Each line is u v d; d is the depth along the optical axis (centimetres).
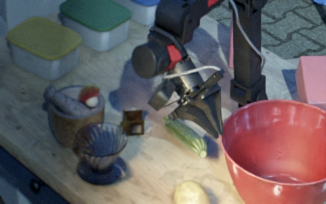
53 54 235.3
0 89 233.1
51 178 210.4
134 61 184.0
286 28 429.4
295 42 420.4
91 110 218.3
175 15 183.5
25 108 227.9
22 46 236.9
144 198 206.5
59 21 261.8
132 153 218.6
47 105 229.9
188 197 197.7
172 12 183.9
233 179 200.6
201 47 258.4
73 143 213.9
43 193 223.3
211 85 185.5
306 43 420.7
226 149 205.9
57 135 214.1
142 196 207.0
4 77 237.4
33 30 243.3
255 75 219.1
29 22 246.3
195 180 213.3
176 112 193.3
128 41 257.1
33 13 270.5
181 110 189.2
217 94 189.1
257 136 215.1
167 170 215.1
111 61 248.4
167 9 184.5
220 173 216.3
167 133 226.1
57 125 212.0
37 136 219.7
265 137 216.0
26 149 215.4
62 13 252.8
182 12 183.2
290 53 412.6
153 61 181.4
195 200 197.5
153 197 207.1
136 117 226.4
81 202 205.1
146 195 207.4
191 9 185.4
